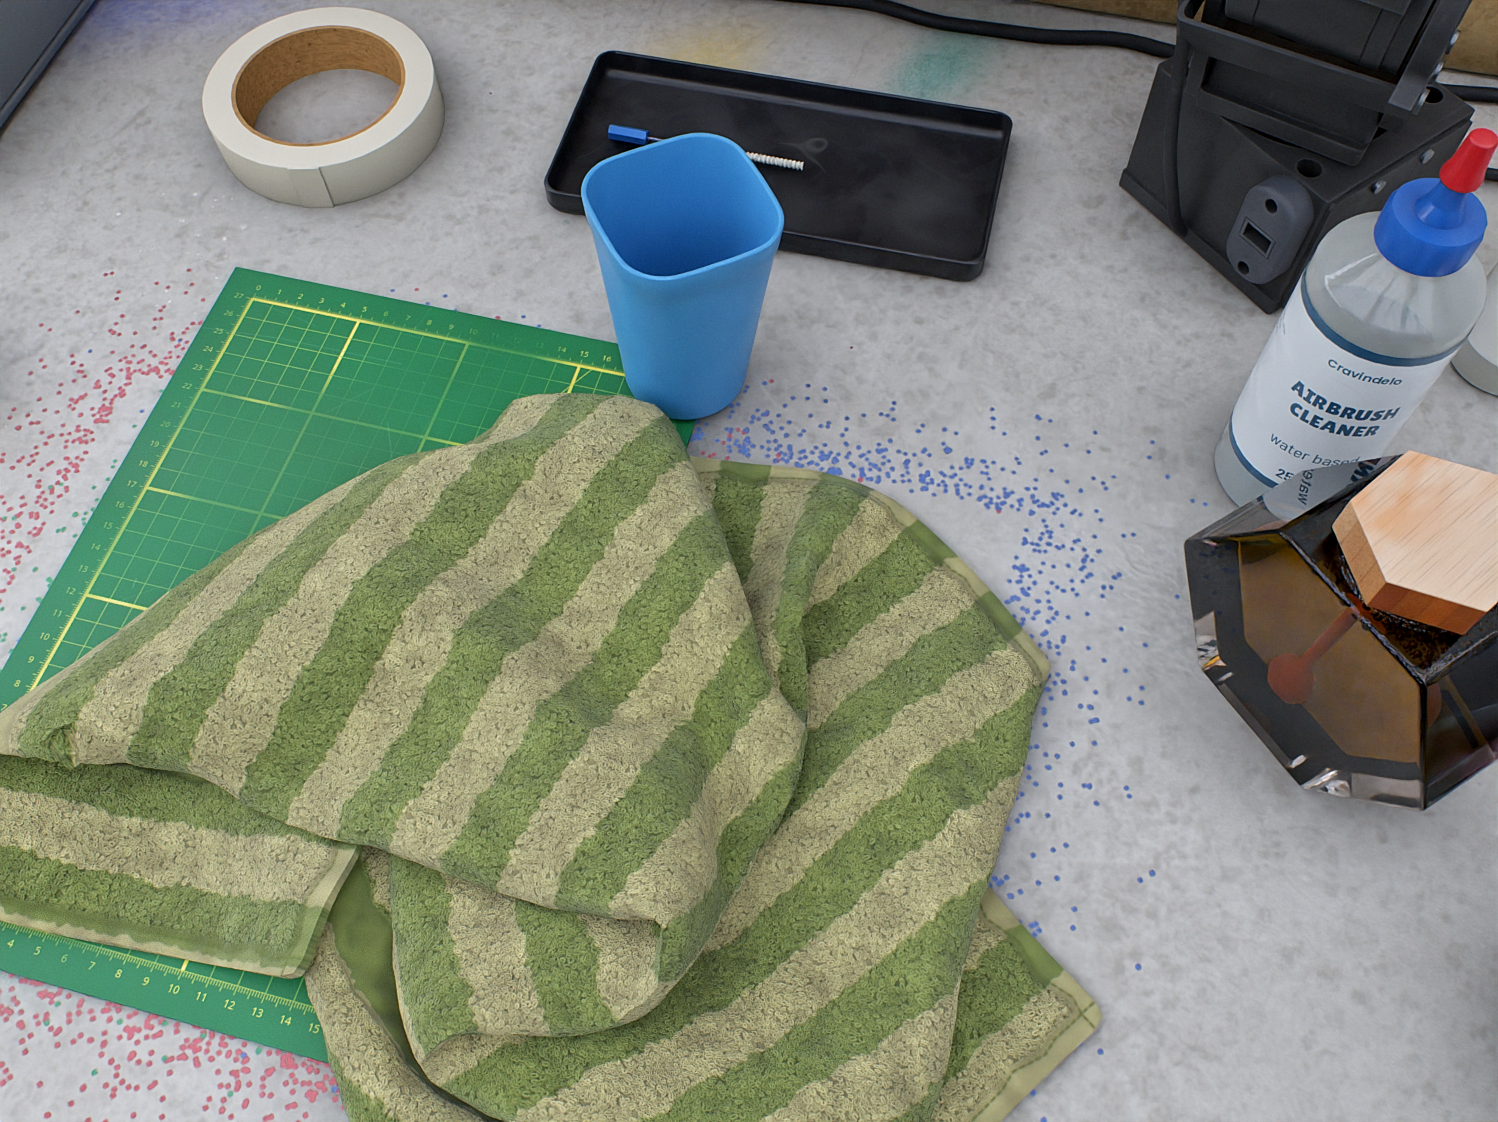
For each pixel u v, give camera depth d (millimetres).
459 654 452
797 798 464
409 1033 405
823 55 657
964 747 464
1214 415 551
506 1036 412
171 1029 438
